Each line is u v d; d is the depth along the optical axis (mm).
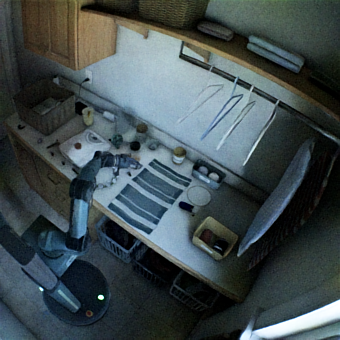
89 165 1079
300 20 843
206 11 1058
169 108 1581
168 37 1266
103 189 1483
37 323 1601
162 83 1490
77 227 1017
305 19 827
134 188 1516
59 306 1551
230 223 1469
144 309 1879
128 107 1786
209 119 1461
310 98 769
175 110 1564
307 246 837
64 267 1108
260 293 1015
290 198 839
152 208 1450
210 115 1440
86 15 1134
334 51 835
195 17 961
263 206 1329
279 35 945
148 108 1682
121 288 1964
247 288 1221
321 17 777
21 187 2391
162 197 1509
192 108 1482
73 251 1060
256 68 824
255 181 1536
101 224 2005
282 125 1213
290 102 1114
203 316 1822
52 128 1684
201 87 1358
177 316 1878
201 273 1250
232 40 965
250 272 1284
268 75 814
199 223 1440
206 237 1331
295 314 558
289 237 1151
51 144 1637
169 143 1742
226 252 1302
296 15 839
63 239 1089
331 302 431
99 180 1519
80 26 1152
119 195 1469
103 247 2173
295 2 802
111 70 1653
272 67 854
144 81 1557
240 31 1037
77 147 1612
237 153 1492
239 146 1453
